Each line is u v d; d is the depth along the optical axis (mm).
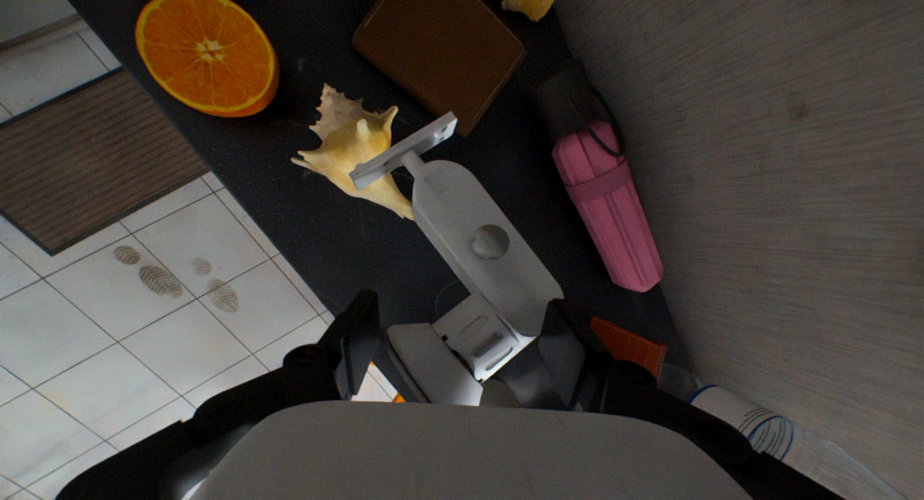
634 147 270
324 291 234
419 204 127
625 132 269
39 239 851
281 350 1089
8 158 803
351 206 227
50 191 838
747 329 282
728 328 301
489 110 240
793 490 59
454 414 58
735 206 226
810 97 161
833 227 184
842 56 144
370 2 205
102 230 889
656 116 237
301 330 1094
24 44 771
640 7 203
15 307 871
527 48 239
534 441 52
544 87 210
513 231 133
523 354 295
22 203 827
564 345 104
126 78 834
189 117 191
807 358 249
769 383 298
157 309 964
